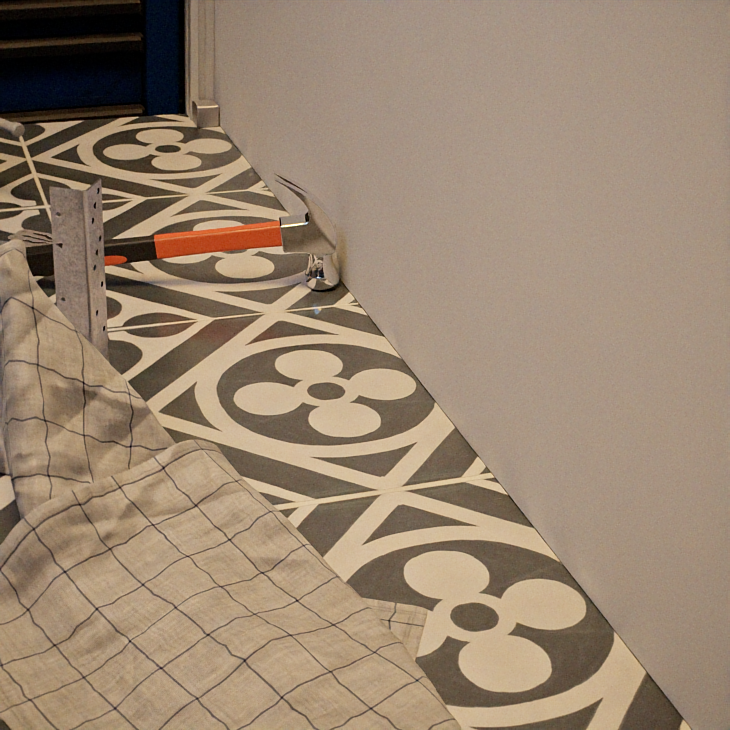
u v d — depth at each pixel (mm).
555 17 839
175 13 2028
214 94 1697
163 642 800
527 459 956
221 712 752
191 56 1664
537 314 914
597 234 823
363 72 1178
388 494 987
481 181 974
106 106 2085
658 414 781
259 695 760
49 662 806
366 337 1204
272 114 1461
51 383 879
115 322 1206
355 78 1199
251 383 1121
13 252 877
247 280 1296
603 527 860
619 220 797
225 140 1643
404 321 1155
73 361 892
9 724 757
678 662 789
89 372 899
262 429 1058
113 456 907
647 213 766
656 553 800
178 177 1527
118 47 2022
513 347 956
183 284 1281
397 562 915
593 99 808
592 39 800
